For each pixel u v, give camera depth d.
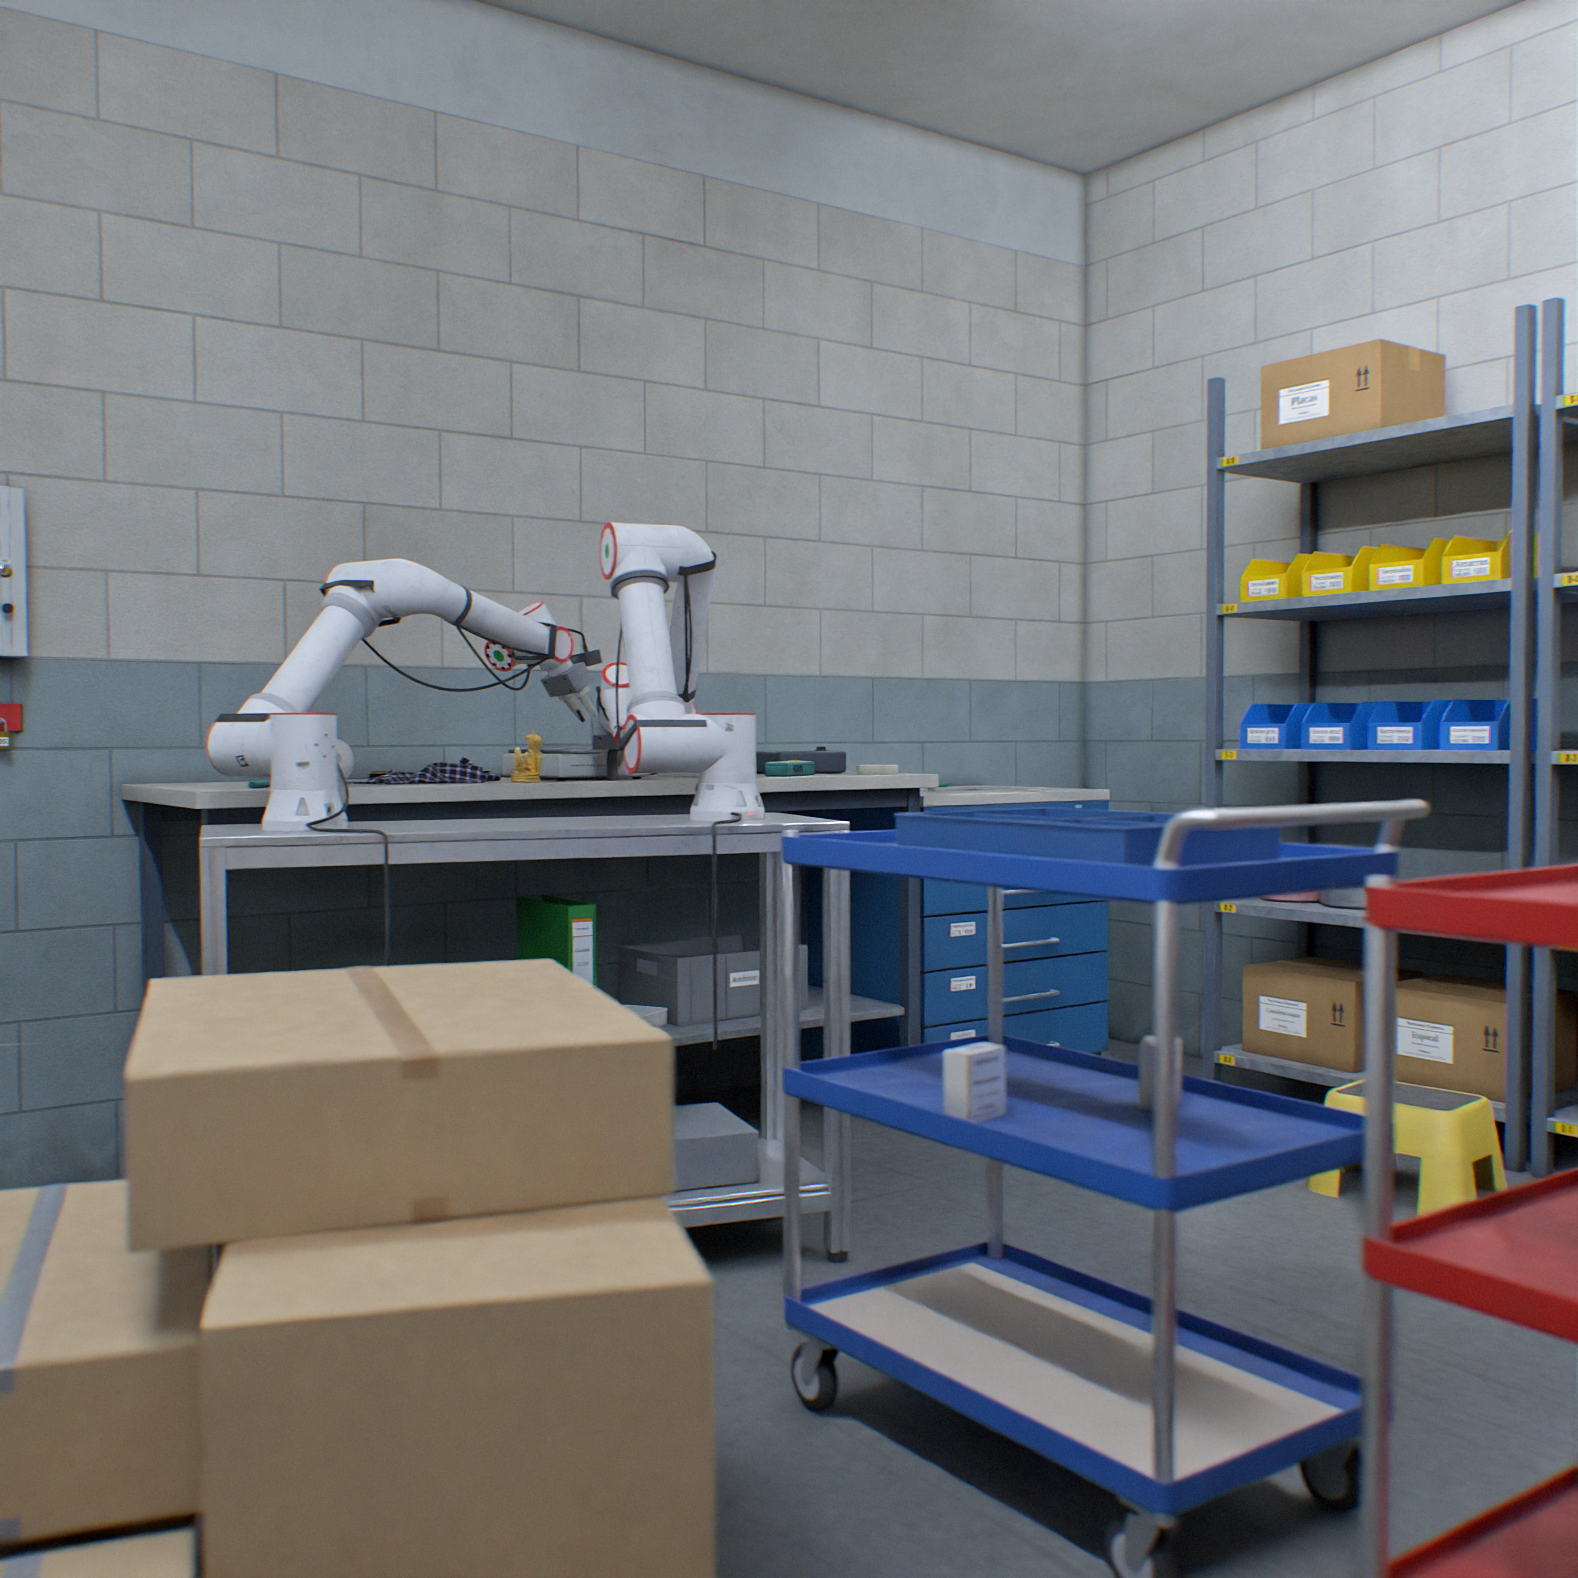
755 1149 3.061
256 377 3.717
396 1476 1.275
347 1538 1.267
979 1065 2.118
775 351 4.576
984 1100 2.128
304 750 2.822
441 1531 1.286
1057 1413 2.012
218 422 3.670
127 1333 1.472
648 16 4.101
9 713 3.424
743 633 4.536
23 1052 3.463
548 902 3.844
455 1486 1.287
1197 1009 4.982
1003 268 5.084
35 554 3.451
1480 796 4.186
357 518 3.868
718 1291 2.895
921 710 4.932
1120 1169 1.820
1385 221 4.376
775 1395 2.437
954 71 4.449
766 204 4.544
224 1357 1.240
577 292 4.200
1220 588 4.336
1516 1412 2.364
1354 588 4.030
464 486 4.028
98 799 3.539
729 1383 2.483
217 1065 1.447
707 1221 2.954
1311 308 4.578
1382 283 4.388
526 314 4.116
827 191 4.669
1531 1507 1.761
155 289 3.581
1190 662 4.972
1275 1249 3.117
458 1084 1.504
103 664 3.538
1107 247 5.215
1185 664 4.989
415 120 3.927
